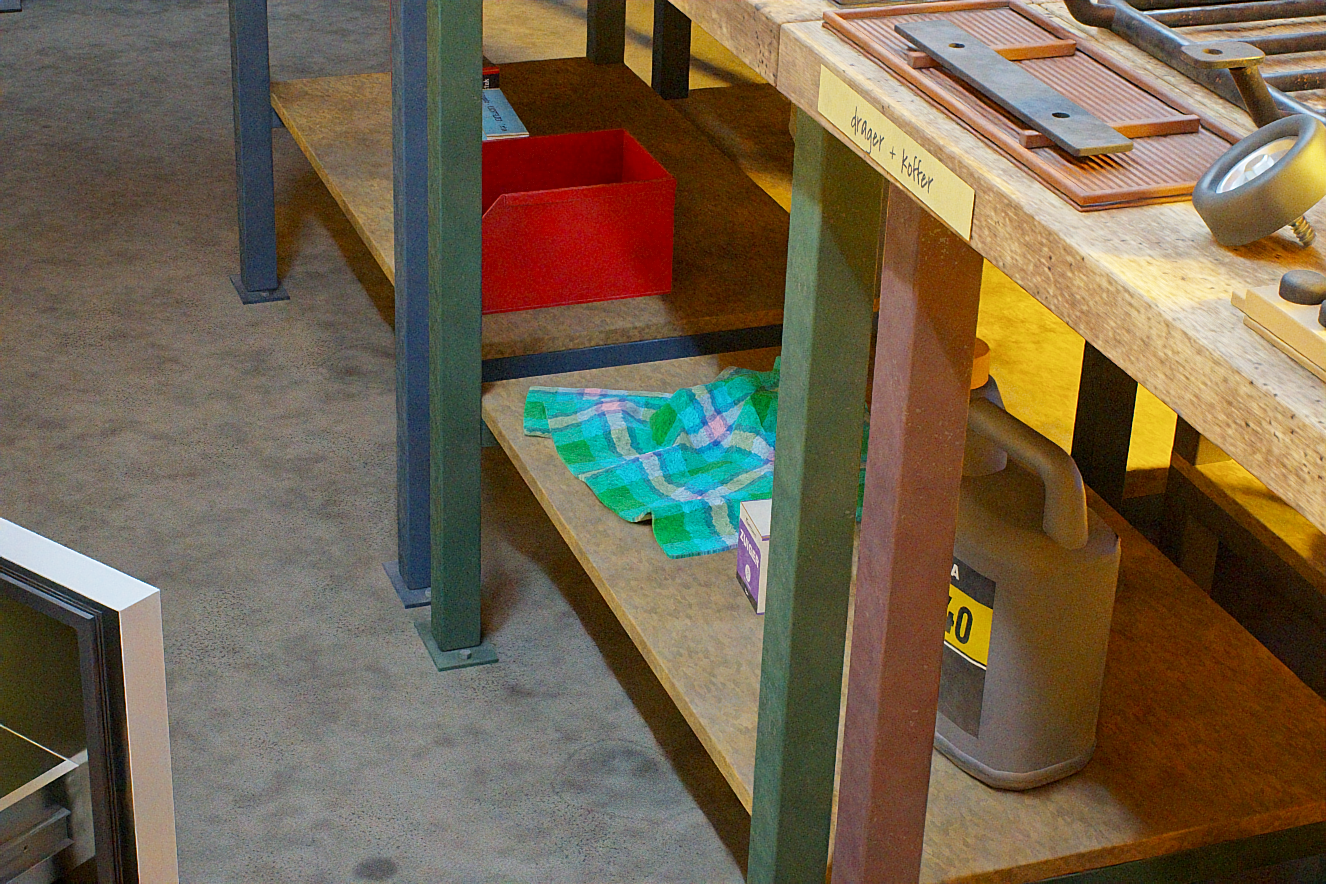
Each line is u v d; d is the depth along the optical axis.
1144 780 1.731
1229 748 1.771
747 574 1.933
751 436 2.119
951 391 1.291
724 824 2.120
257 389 2.855
